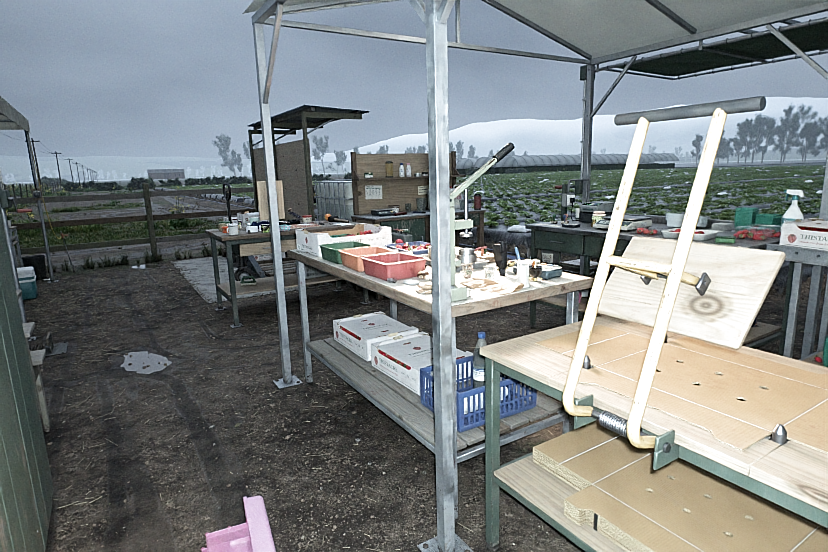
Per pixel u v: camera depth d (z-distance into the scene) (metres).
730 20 3.283
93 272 7.268
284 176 7.221
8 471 1.423
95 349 3.945
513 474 1.653
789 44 3.010
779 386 1.269
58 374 3.466
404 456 2.345
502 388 2.195
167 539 1.854
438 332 1.571
